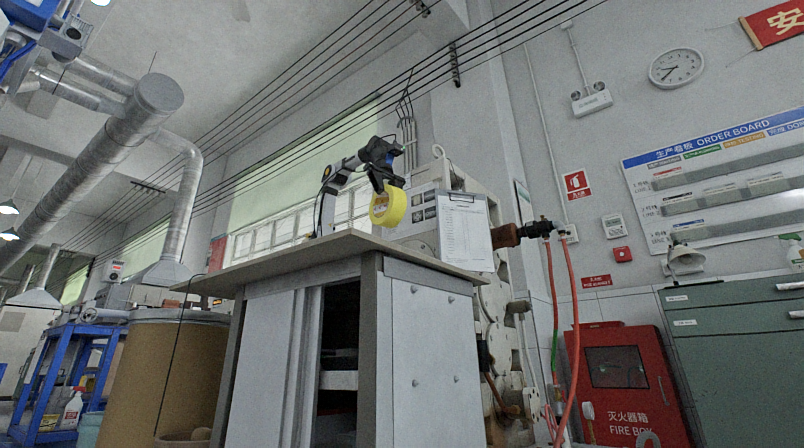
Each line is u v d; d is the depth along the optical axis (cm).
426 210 153.2
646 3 278.0
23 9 111.0
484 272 150.1
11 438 254.6
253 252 549.9
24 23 115.5
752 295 156.1
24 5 110.9
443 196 147.1
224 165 701.2
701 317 164.1
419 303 90.5
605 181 253.9
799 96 202.9
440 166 156.7
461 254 138.0
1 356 668.5
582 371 203.6
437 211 143.5
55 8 117.5
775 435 138.3
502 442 126.8
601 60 285.9
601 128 268.1
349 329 140.2
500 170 267.5
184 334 143.5
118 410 130.7
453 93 324.7
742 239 197.2
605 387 194.4
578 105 279.3
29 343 701.4
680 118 237.2
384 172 114.3
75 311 266.4
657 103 249.2
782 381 142.2
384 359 75.5
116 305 324.2
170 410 132.5
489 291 148.6
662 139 239.9
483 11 349.8
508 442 129.9
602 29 294.2
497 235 154.4
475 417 95.0
